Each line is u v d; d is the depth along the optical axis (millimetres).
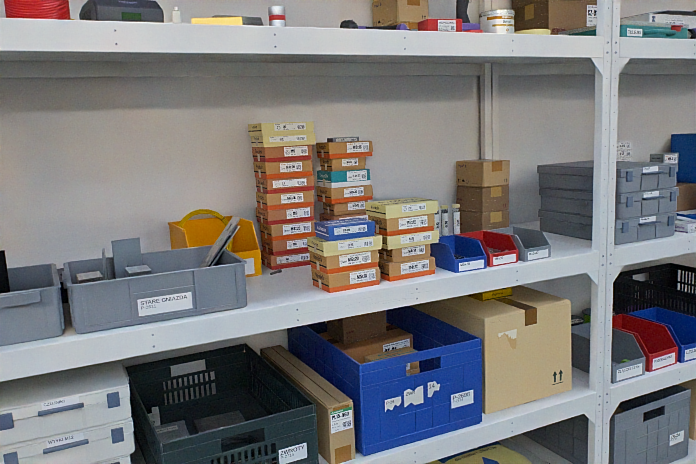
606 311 2016
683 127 2955
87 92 1821
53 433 1363
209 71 1932
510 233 2034
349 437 1681
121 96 1863
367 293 1620
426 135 2342
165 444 1454
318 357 1930
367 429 1695
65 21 1240
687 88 2934
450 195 2424
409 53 1586
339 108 2175
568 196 2215
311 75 2079
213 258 1655
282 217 1888
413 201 1733
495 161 2243
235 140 2029
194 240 1970
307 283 1719
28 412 1337
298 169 1887
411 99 2295
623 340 2227
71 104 1807
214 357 2065
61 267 1849
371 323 2066
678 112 2927
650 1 2759
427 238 1731
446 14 2315
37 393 1389
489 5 2333
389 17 2057
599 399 2054
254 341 2145
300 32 1454
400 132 2292
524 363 1961
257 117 2051
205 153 1992
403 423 1744
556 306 1991
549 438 2409
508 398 1950
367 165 2250
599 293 1992
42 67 1733
